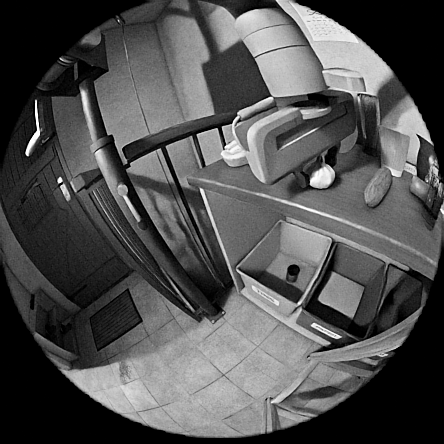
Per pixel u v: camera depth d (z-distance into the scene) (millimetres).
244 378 414
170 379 431
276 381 352
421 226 59
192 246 1657
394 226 95
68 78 98
